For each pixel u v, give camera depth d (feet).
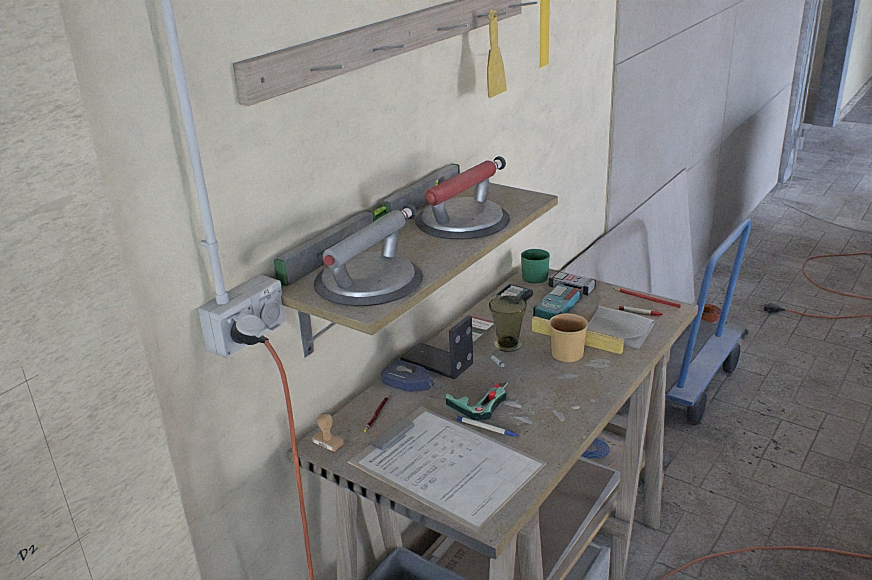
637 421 6.950
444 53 6.116
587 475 7.678
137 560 4.679
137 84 4.071
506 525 4.860
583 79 8.118
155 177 4.286
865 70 21.638
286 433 5.647
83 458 4.215
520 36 6.948
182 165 4.408
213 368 4.943
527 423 5.709
